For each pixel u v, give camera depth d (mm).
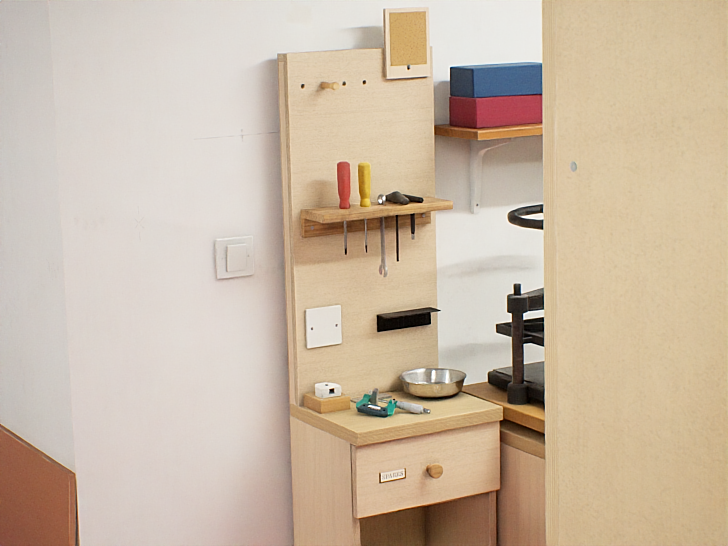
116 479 3616
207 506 3734
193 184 3609
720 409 1204
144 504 3657
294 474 3793
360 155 3726
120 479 3621
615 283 1291
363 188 3671
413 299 3847
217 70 3600
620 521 1318
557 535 1394
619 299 1289
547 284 1367
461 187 3947
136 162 3538
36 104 3525
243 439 3755
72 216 3485
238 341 3715
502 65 3807
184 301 3637
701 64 1181
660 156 1229
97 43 3460
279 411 3790
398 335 3841
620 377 1298
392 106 3749
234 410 3734
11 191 3726
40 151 3535
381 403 3749
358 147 3721
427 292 3863
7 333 3862
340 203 3658
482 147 3898
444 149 3909
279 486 3817
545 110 1343
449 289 3970
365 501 3568
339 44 3736
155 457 3654
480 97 3760
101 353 3559
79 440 3562
